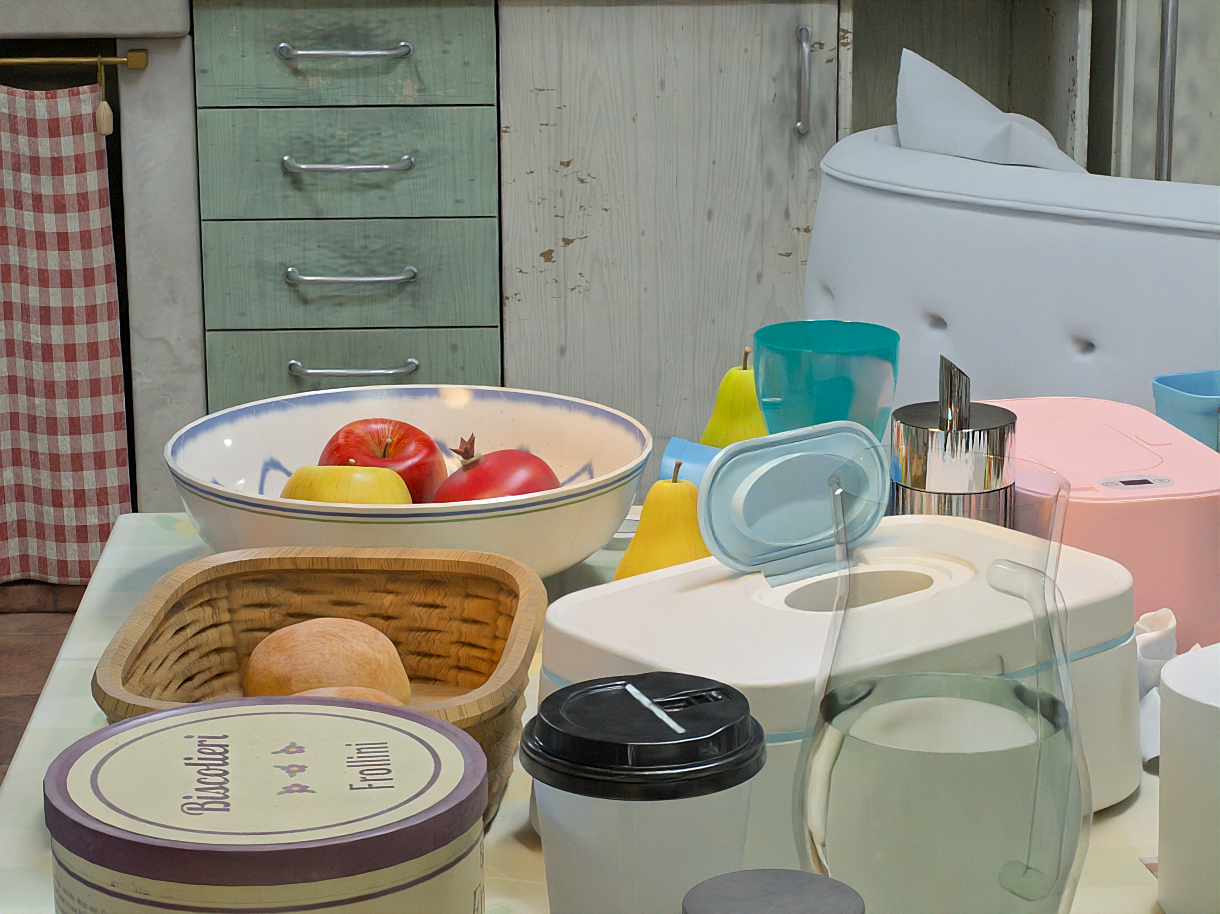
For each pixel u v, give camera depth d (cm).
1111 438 162.9
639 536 156.4
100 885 112.2
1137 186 308.1
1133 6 401.8
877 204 328.9
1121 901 128.9
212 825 112.1
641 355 414.7
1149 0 401.5
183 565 151.2
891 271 327.4
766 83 406.0
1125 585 137.6
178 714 123.9
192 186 407.6
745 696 124.8
